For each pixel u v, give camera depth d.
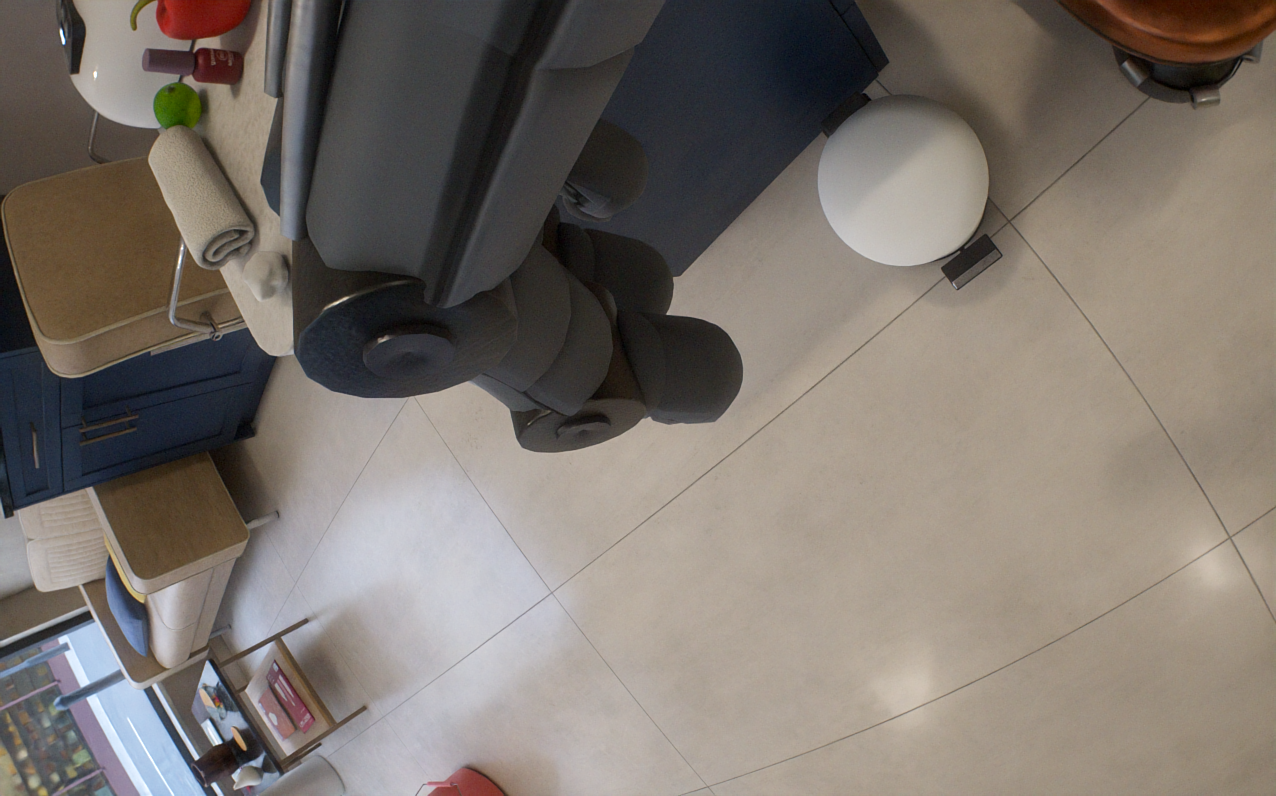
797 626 1.143
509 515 1.446
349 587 1.924
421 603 1.725
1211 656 0.773
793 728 1.201
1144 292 0.742
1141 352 0.761
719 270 1.059
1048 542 0.886
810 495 1.072
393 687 1.955
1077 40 0.700
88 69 0.398
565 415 0.051
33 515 1.723
